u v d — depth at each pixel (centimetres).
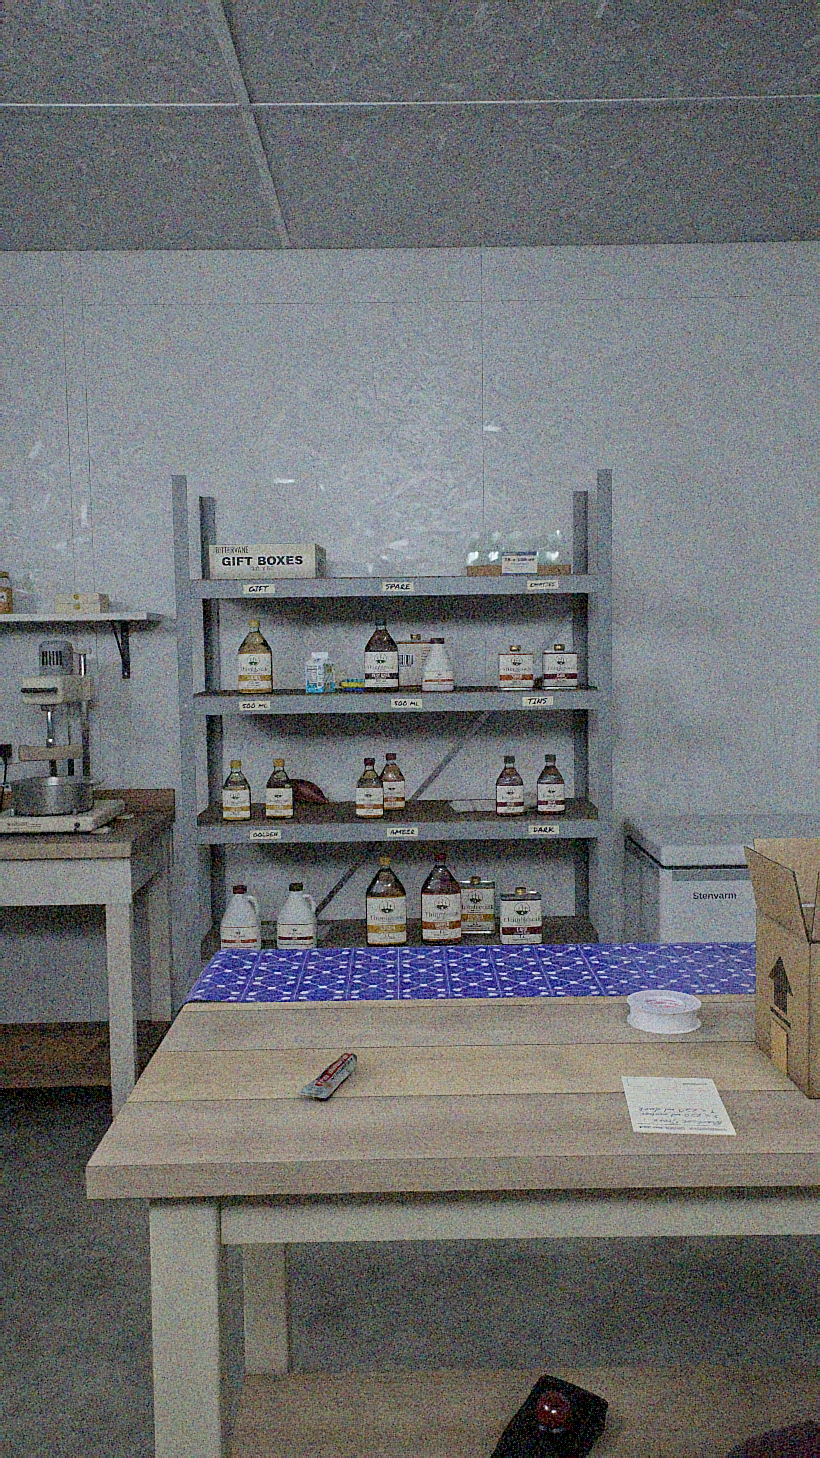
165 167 284.3
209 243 337.3
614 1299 239.3
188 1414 119.5
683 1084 130.0
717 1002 159.7
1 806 350.7
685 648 353.0
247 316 344.1
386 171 288.1
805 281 344.9
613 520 349.8
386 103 251.7
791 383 347.2
